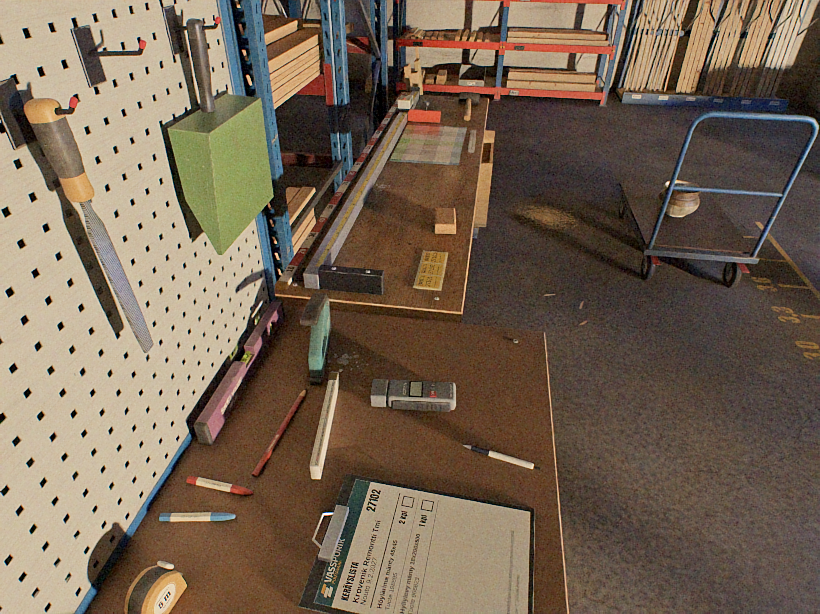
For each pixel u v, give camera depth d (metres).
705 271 3.183
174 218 0.858
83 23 0.631
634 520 1.842
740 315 2.824
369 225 1.687
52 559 0.666
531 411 1.046
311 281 1.377
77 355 0.674
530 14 6.235
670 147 4.975
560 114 5.817
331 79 2.637
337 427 1.008
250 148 0.934
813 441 2.133
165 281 0.850
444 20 6.412
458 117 2.645
